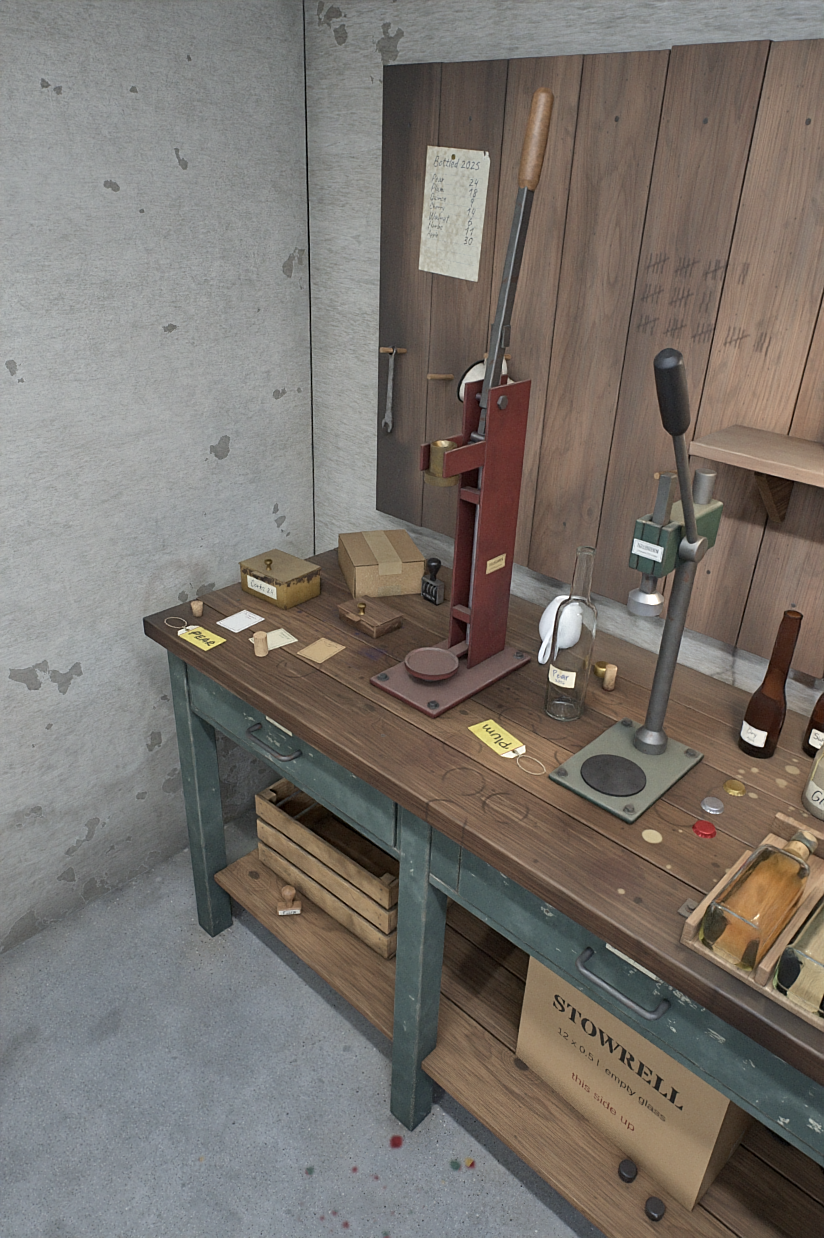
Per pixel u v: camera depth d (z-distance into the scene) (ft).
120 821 6.810
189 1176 5.061
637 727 4.420
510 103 4.599
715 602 4.709
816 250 3.804
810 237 3.804
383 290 5.664
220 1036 5.875
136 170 5.104
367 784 4.403
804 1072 2.898
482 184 4.878
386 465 6.188
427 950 4.595
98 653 6.104
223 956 6.465
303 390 6.626
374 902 5.538
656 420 4.604
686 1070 4.074
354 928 5.783
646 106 4.112
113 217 5.103
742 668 4.864
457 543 4.609
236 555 6.721
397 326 5.681
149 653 6.433
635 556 3.503
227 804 7.664
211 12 5.103
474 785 4.013
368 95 5.389
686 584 3.807
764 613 4.530
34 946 6.489
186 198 5.391
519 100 4.557
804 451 3.906
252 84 5.448
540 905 3.756
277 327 6.242
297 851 5.954
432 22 4.907
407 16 5.007
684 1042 3.410
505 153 4.716
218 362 5.987
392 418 5.991
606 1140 4.679
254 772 7.780
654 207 4.242
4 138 4.541
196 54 5.124
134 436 5.715
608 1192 4.441
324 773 4.663
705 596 4.740
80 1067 5.642
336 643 5.149
